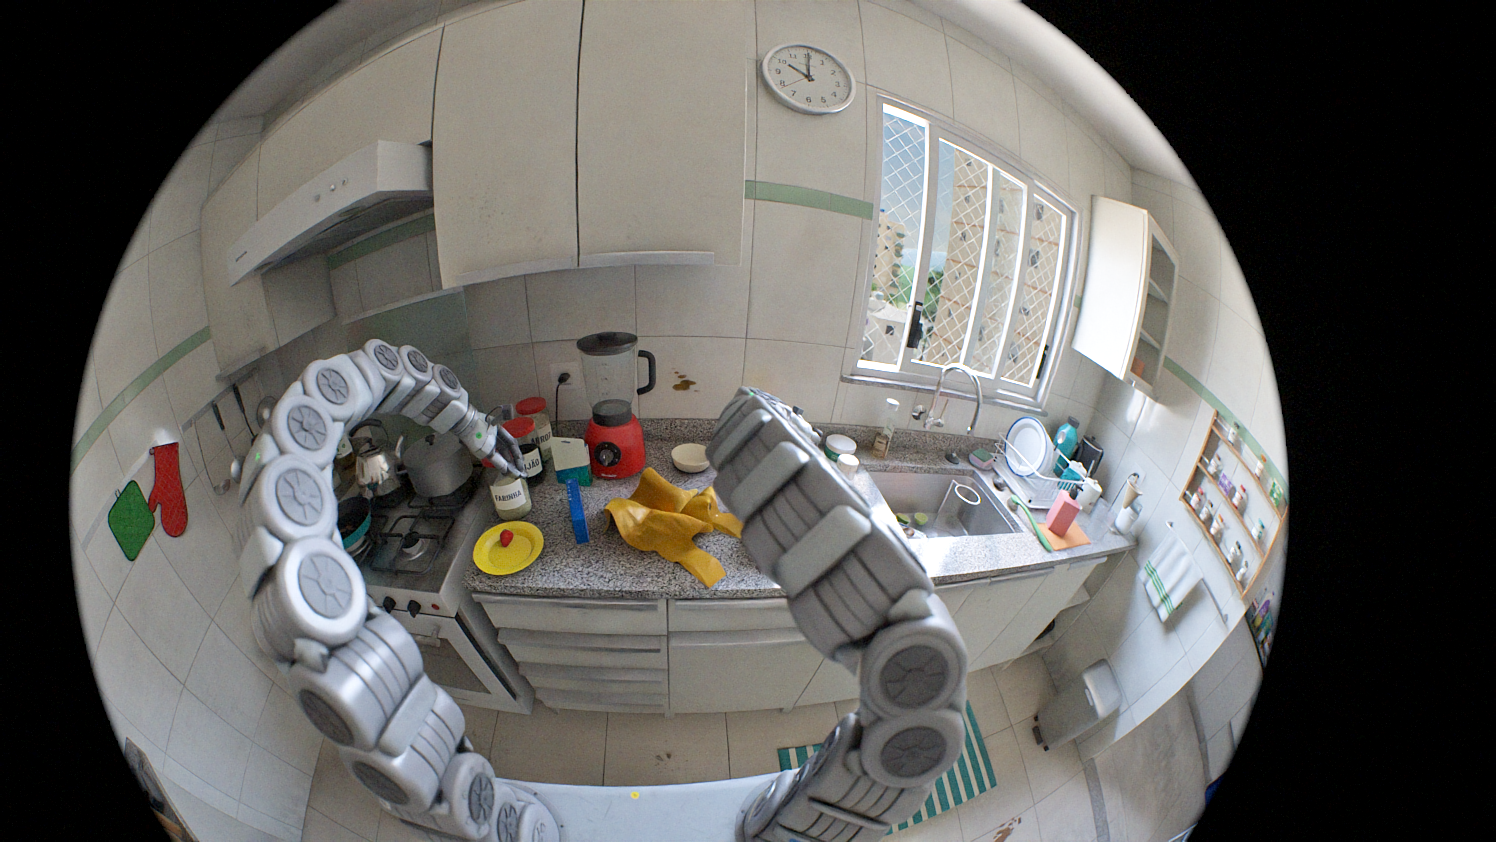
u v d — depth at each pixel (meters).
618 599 0.800
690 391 1.143
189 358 0.424
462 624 0.901
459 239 0.573
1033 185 0.576
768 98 0.581
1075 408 1.090
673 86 0.405
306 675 0.169
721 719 1.370
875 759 0.256
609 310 0.981
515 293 0.928
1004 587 0.899
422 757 0.228
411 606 0.789
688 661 1.020
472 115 0.396
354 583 0.235
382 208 0.488
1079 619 1.161
